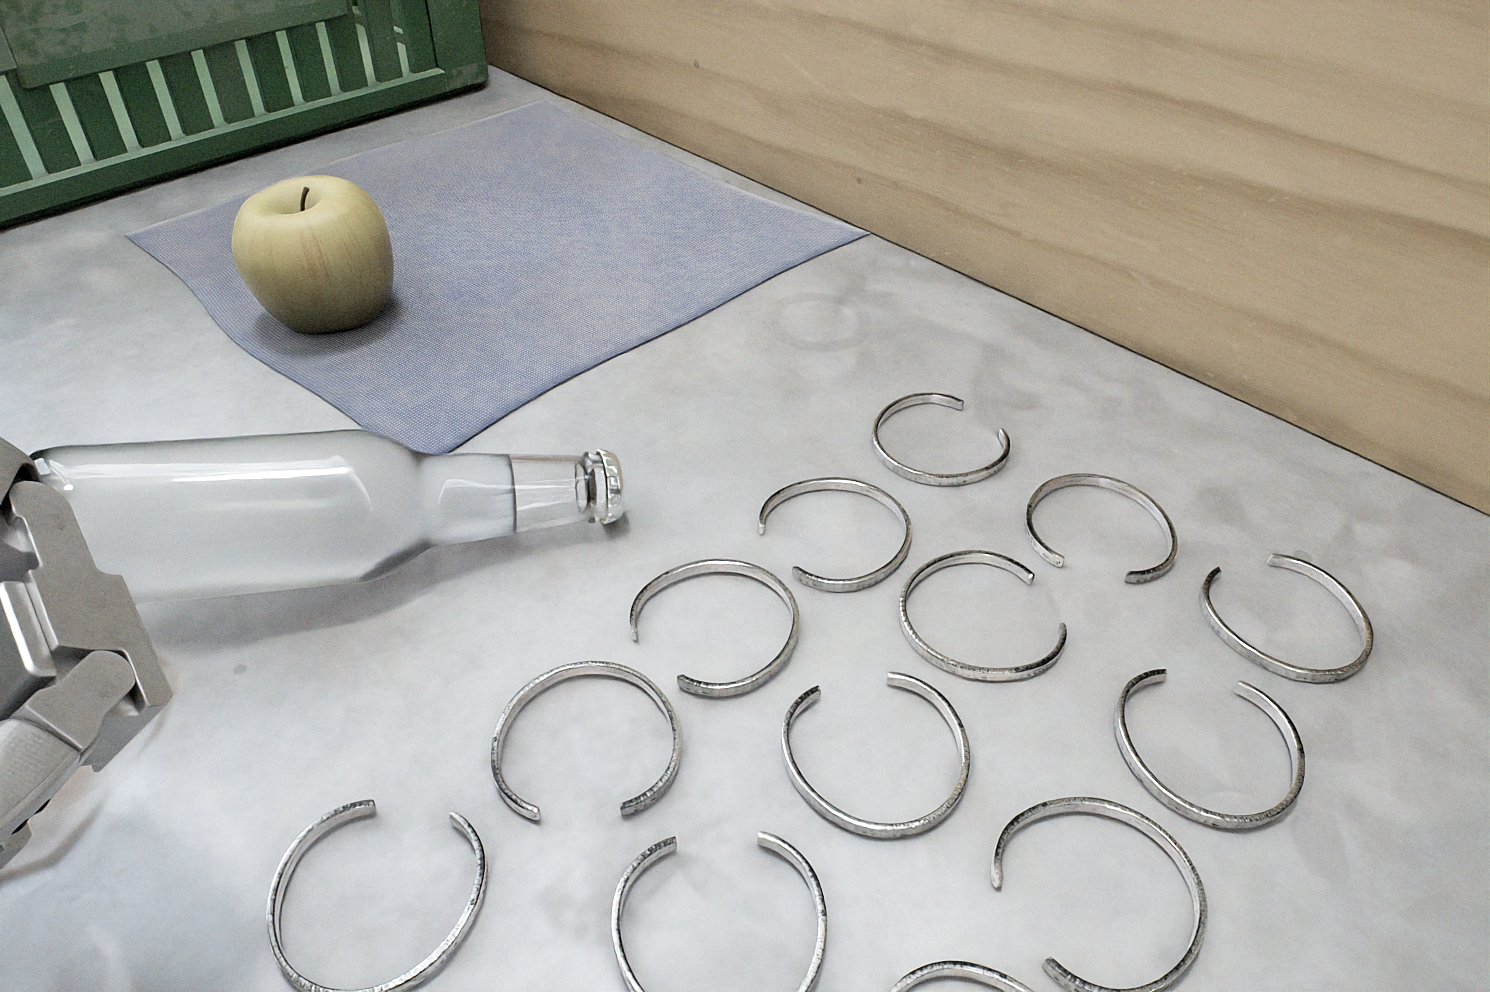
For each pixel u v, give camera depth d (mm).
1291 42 385
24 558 215
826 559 386
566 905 280
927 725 329
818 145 586
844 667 346
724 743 322
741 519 402
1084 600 372
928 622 363
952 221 542
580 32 695
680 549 388
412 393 459
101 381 463
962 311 526
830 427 448
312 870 286
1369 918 280
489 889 283
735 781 312
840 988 264
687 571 374
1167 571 385
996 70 482
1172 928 278
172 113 679
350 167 641
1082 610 369
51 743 187
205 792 304
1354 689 343
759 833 291
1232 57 403
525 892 283
